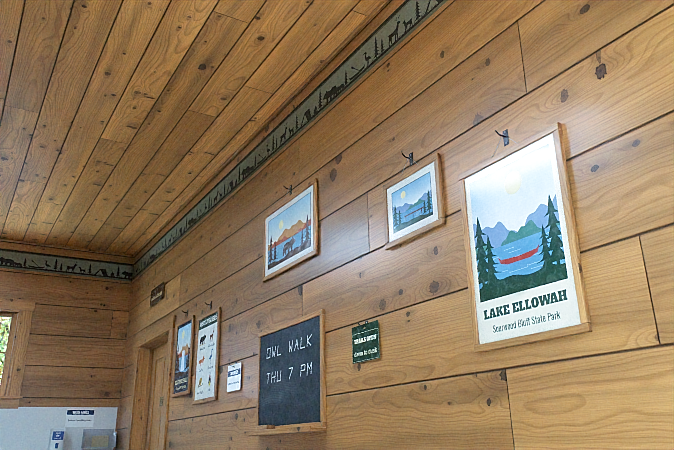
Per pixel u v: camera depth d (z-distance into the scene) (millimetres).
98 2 2894
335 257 2945
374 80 2890
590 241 1744
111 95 3637
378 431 2447
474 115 2247
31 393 5735
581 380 1702
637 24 1728
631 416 1566
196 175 4701
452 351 2154
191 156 4398
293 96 3632
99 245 6238
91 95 3635
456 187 2270
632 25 1741
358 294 2723
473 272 2104
